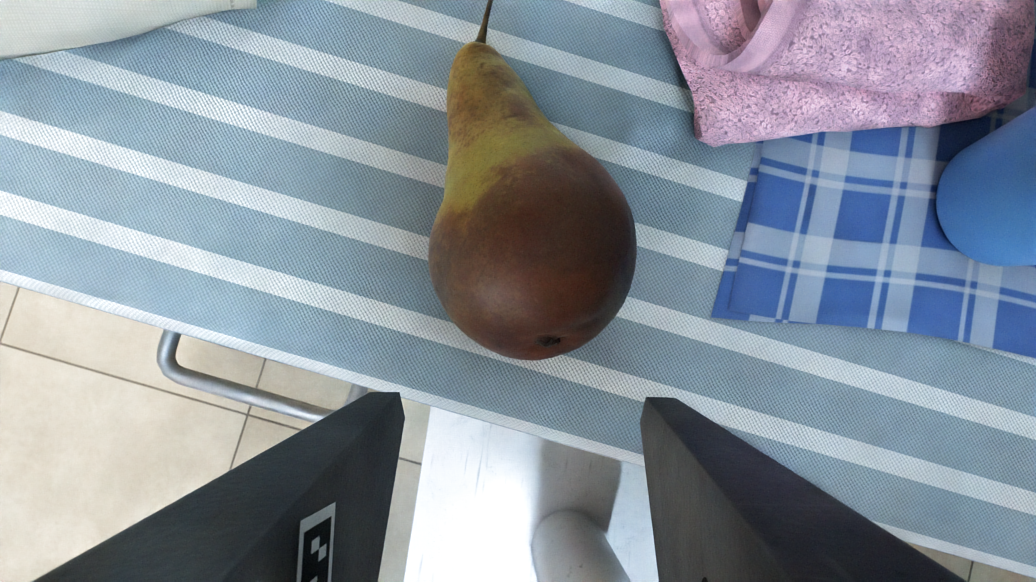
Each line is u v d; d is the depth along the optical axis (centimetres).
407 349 25.1
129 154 25.0
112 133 25.0
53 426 102.5
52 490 101.9
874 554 6.9
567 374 25.4
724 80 24.0
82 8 22.3
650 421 13.8
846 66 22.6
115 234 24.8
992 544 25.9
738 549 8.0
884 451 25.9
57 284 24.6
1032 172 20.8
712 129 24.4
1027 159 21.1
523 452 105.0
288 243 25.1
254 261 25.0
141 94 25.2
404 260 25.3
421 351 25.1
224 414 104.1
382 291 25.2
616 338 25.6
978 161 23.6
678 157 26.2
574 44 26.3
